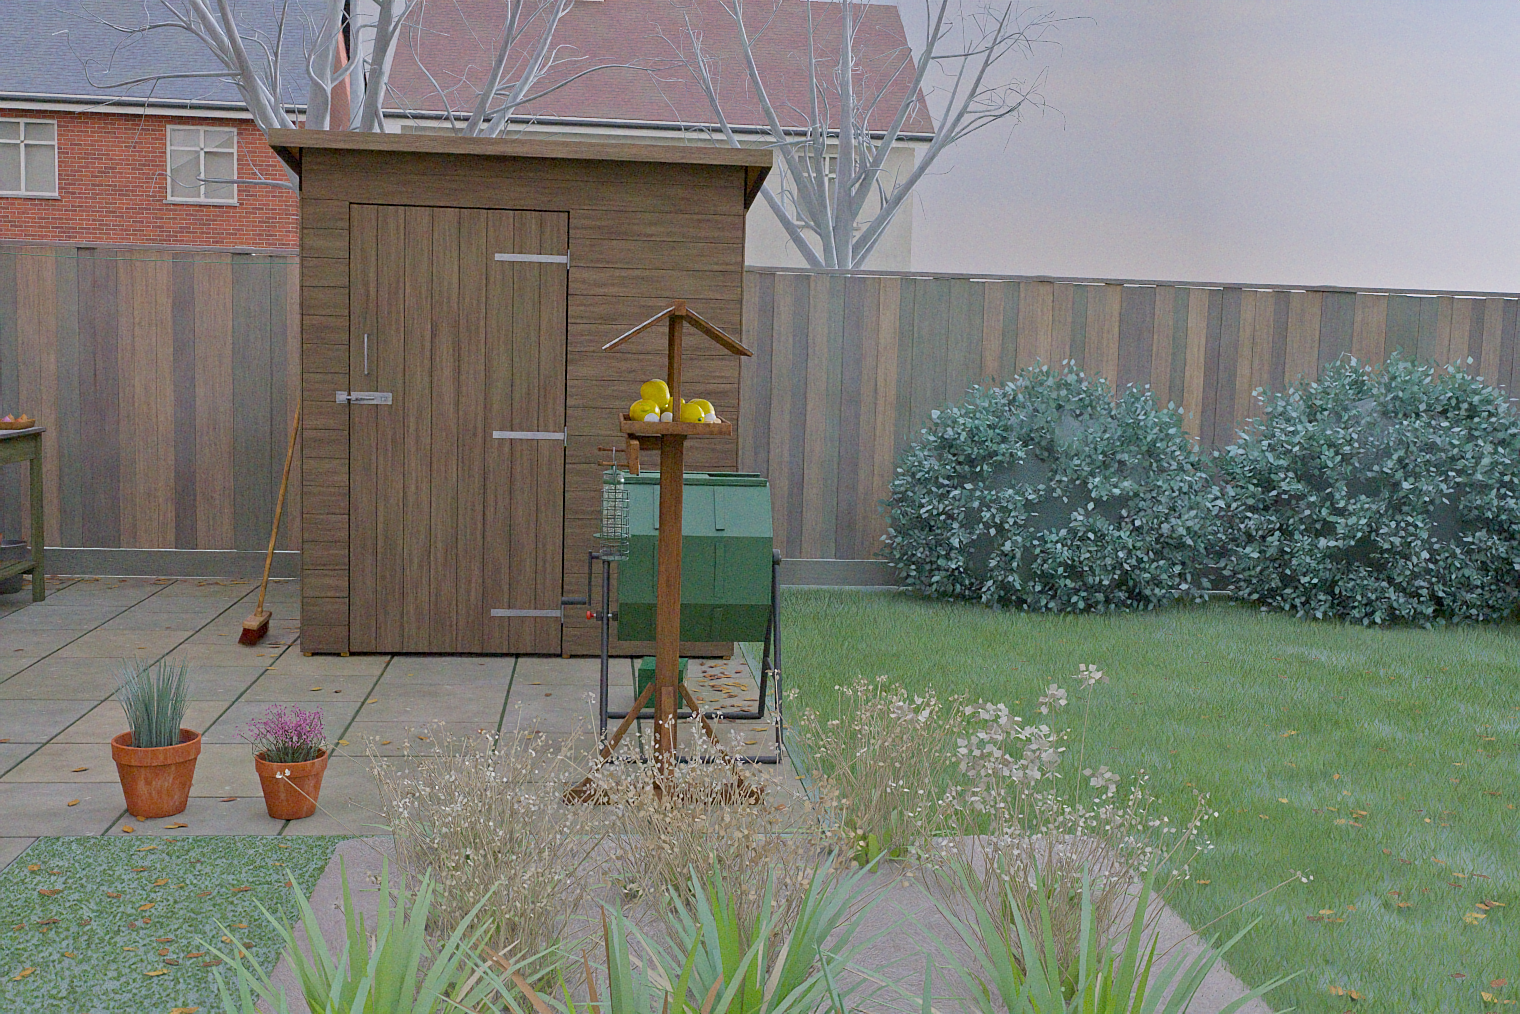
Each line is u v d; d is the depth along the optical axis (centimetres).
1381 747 543.5
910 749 420.4
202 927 355.4
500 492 650.3
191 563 841.5
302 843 414.3
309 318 634.4
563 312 644.7
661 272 647.0
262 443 838.8
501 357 644.1
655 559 498.2
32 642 662.2
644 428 427.9
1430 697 633.8
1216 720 571.4
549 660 657.6
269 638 685.9
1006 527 779.8
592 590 659.0
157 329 827.3
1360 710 605.1
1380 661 703.8
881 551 843.2
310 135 610.5
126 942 344.1
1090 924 245.7
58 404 825.5
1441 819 460.8
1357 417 799.8
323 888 376.5
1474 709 608.7
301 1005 306.1
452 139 616.3
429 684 607.7
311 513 643.2
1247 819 452.7
